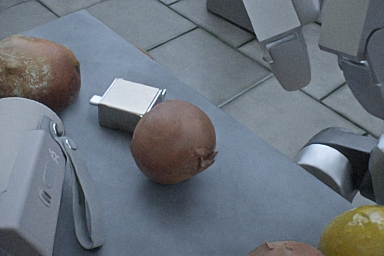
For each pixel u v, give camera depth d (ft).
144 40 7.131
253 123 6.014
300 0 1.345
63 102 1.852
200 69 6.714
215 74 6.652
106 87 1.991
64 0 7.802
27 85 1.766
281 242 1.263
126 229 1.526
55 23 2.294
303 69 1.154
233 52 7.017
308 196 1.644
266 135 5.879
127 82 1.866
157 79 2.039
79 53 2.141
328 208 1.613
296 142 5.818
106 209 1.575
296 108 6.237
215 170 1.707
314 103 6.317
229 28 7.439
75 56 1.953
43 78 1.784
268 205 1.612
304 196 1.644
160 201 1.605
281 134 5.901
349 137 2.532
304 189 1.664
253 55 6.984
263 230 1.543
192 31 7.343
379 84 0.892
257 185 1.668
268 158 1.756
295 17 1.065
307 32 7.445
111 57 2.131
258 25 1.074
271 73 6.716
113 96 1.808
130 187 1.641
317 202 1.628
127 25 7.382
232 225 1.552
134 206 1.587
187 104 1.583
